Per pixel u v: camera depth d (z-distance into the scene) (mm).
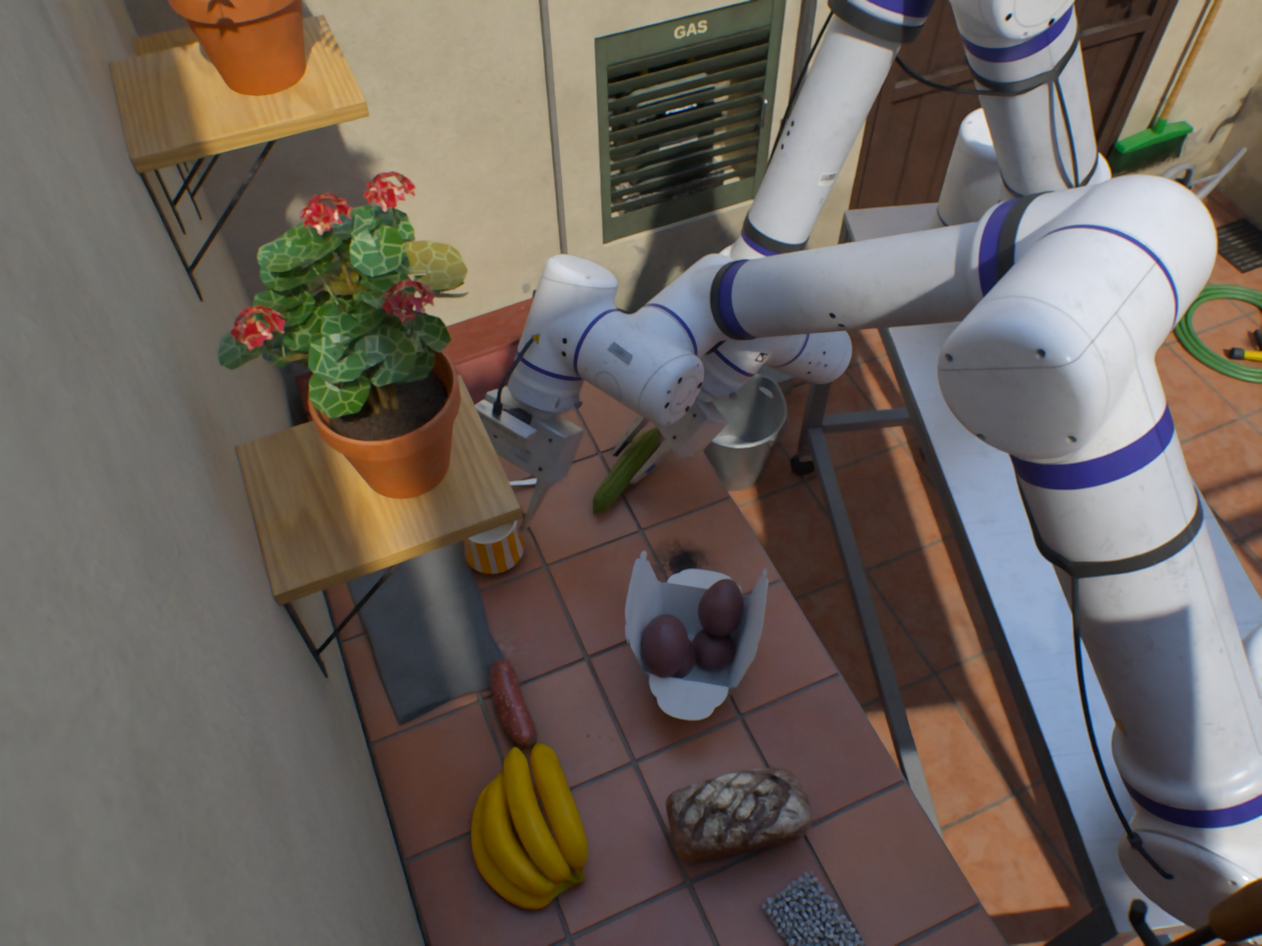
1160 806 984
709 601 1302
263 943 500
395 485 984
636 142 2289
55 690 351
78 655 386
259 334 762
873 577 2451
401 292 780
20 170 563
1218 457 2660
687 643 1264
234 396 1221
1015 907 1989
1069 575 877
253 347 765
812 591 2430
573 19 1998
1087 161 1417
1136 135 3002
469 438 1062
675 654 1247
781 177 1435
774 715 1333
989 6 1104
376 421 948
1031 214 904
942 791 2131
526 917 1185
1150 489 812
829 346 1492
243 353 828
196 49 1161
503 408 1377
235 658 677
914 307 1029
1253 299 2994
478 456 1047
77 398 514
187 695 522
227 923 453
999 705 2246
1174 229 813
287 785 700
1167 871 1027
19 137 589
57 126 715
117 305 702
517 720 1295
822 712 1335
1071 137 1316
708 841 1145
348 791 993
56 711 346
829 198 2688
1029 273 793
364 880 894
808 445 2480
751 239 1508
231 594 745
